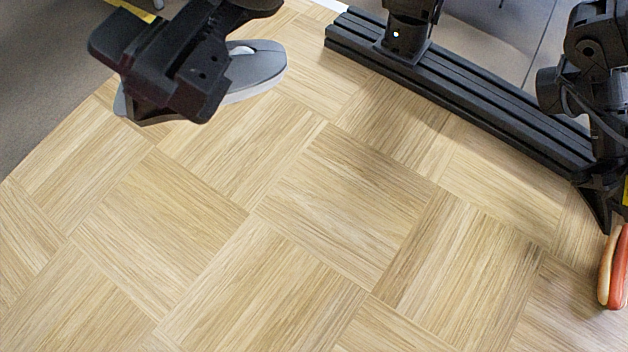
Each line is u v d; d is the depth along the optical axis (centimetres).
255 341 43.3
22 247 47.1
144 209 50.8
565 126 55.8
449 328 44.4
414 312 45.4
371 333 44.1
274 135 57.2
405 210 52.0
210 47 16.3
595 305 45.4
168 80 13.5
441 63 60.0
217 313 44.7
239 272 47.2
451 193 53.4
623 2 35.1
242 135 57.1
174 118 19.6
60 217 49.6
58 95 157.7
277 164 54.9
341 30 62.9
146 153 55.1
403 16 55.3
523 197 53.4
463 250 49.3
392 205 52.3
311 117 59.0
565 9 201.4
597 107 38.7
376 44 60.6
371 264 48.3
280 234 49.9
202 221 50.3
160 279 46.3
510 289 46.8
